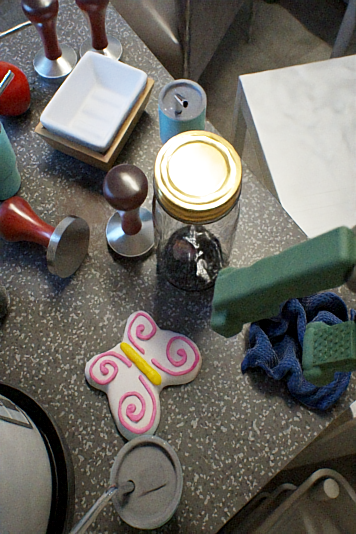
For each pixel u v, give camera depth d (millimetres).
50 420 381
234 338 435
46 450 361
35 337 436
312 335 289
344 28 1639
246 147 1713
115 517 371
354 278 185
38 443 346
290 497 625
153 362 410
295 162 696
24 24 628
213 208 337
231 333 247
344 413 554
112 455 390
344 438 1119
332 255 188
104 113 528
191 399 410
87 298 454
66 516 351
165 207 353
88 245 470
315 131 723
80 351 430
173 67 1374
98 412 406
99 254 476
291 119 734
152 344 420
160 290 457
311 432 398
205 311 447
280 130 725
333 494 622
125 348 415
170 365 411
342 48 1697
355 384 416
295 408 407
